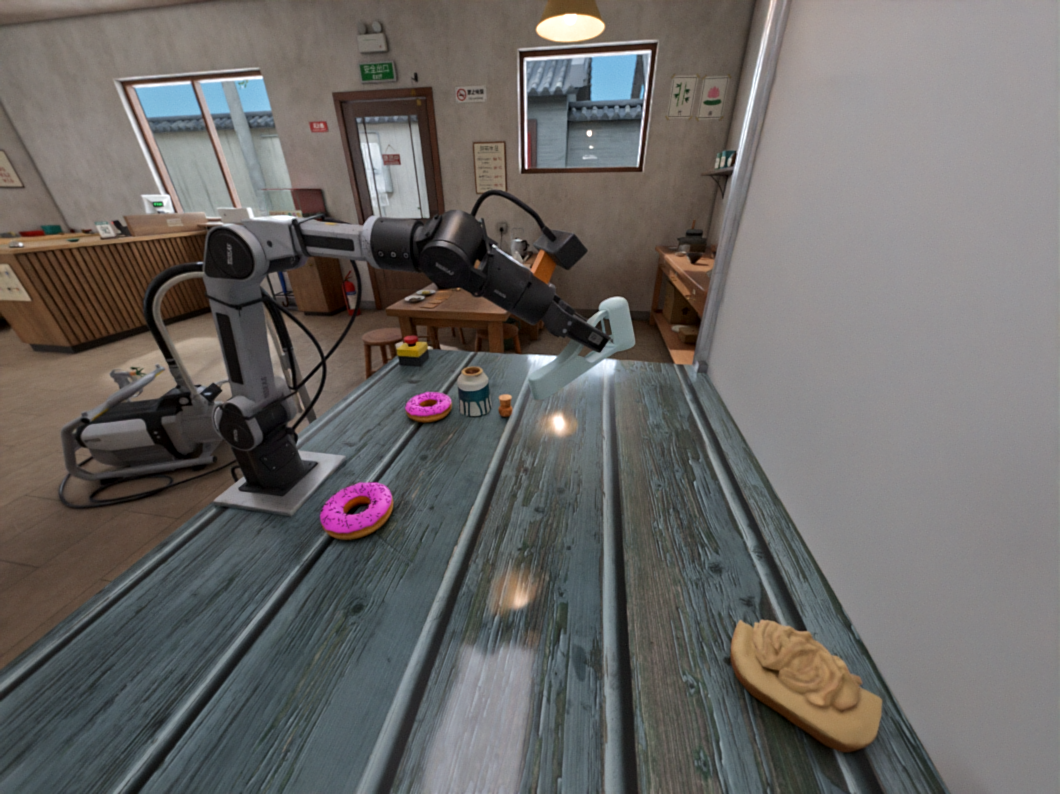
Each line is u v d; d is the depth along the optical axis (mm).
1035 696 259
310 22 3358
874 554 412
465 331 3856
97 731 351
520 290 431
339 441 770
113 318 3608
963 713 306
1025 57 296
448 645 419
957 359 335
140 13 3539
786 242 658
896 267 411
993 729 283
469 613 451
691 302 2382
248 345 516
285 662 404
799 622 438
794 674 356
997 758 279
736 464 695
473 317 2013
